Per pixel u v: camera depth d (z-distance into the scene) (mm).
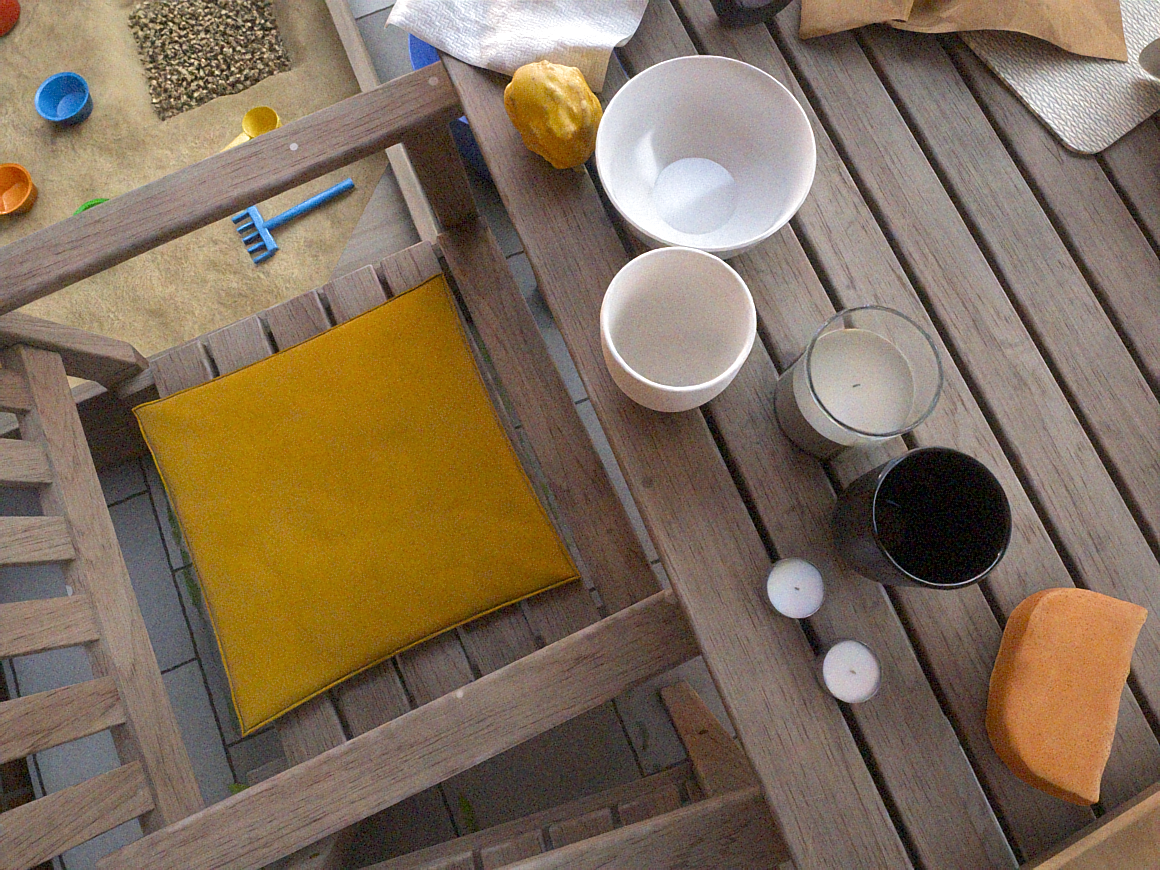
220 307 1167
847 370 461
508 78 569
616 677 559
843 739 464
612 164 513
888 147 553
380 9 1453
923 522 473
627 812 740
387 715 763
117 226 646
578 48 534
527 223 542
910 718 466
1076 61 562
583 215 543
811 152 480
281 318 859
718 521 494
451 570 764
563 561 778
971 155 550
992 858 448
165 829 542
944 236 536
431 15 568
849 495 439
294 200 1205
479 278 866
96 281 1179
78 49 1277
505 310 857
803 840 451
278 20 1344
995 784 457
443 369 808
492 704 556
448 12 569
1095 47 559
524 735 552
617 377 445
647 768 1148
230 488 779
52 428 705
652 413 511
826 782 458
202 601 1211
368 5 1455
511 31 552
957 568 405
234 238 1193
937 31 548
